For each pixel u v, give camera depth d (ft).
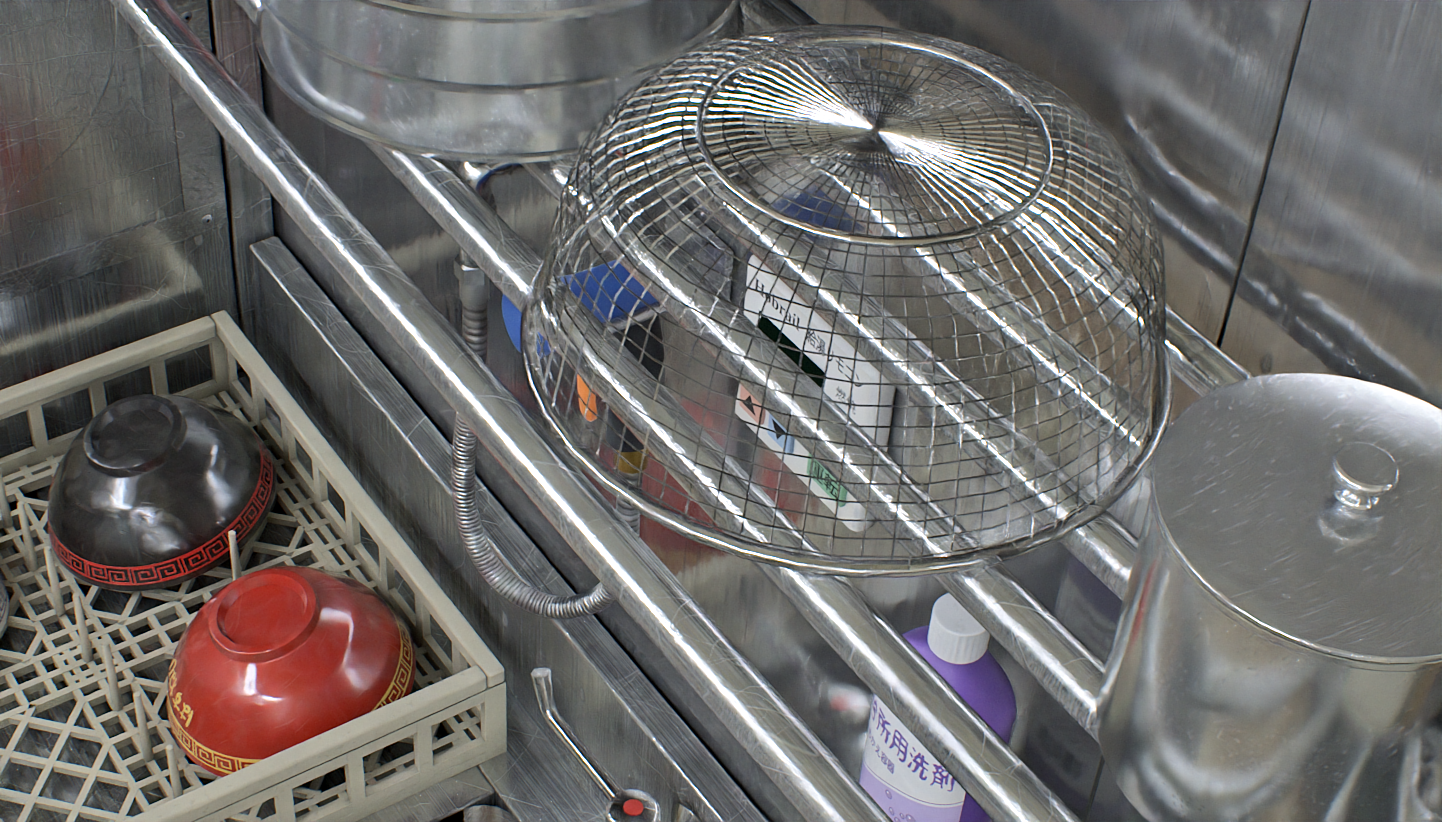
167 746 5.382
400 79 3.228
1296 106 2.928
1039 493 2.734
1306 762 2.268
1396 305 2.899
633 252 3.192
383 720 5.441
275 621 5.616
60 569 6.136
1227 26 2.986
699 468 2.858
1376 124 2.817
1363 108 2.827
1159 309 3.146
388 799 5.634
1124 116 3.232
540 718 5.828
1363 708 2.203
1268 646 2.191
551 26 3.192
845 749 4.676
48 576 6.148
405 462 6.017
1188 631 2.271
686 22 3.324
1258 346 3.159
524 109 3.275
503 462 2.883
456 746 5.765
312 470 6.545
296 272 6.448
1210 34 3.019
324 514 6.358
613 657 5.424
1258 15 2.928
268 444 6.563
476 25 3.176
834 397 4.091
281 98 6.192
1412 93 2.746
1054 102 3.357
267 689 5.519
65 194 6.063
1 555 6.243
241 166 6.371
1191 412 2.397
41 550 6.190
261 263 6.485
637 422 2.938
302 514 6.396
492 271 3.163
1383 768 2.274
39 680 5.831
